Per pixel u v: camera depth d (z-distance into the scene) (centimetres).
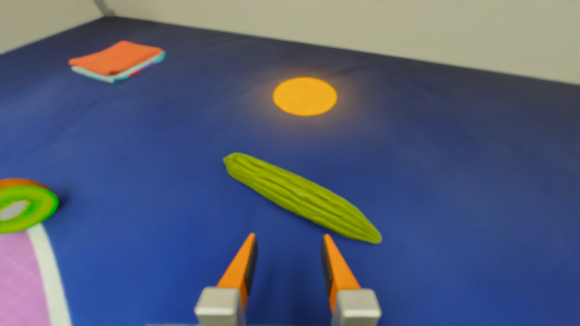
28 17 48.0
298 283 16.7
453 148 25.8
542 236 18.8
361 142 26.6
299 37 46.4
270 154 25.5
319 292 16.3
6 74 39.5
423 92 33.6
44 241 19.1
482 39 35.0
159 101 33.0
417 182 22.7
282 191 18.3
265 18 45.9
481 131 27.6
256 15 46.1
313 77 37.1
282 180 18.7
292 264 17.6
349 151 25.7
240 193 22.1
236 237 19.1
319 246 18.5
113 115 30.9
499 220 19.8
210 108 31.6
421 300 15.8
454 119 29.3
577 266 17.2
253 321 15.2
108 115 30.9
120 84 36.5
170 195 22.0
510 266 17.2
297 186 18.2
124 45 45.2
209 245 18.7
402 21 37.1
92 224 20.1
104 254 18.3
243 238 19.0
